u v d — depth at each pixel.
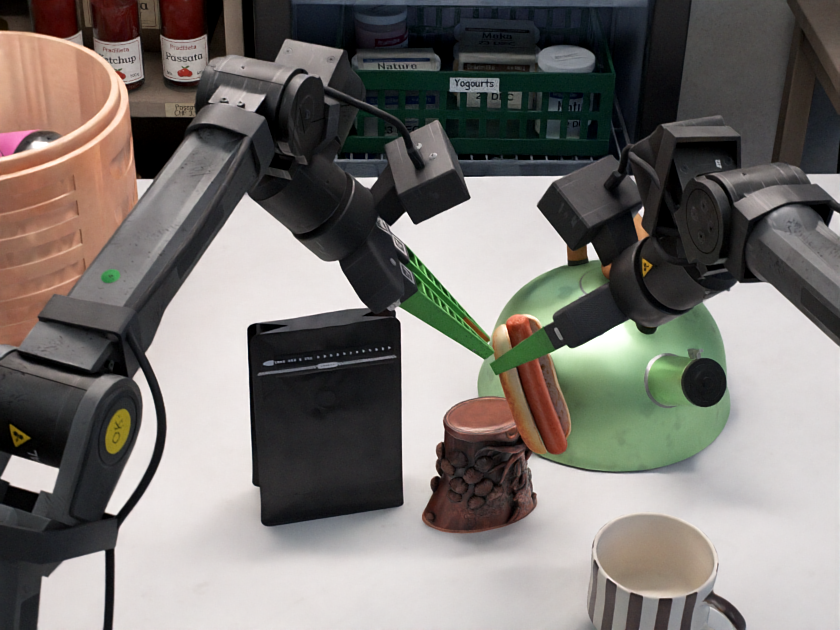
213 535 1.356
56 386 0.838
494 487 1.343
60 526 0.825
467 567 1.330
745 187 0.967
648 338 1.426
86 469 0.828
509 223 1.812
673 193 1.042
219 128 0.970
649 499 1.409
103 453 0.842
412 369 1.567
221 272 1.710
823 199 0.953
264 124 0.976
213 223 0.947
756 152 2.665
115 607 1.281
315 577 1.316
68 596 1.290
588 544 1.358
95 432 0.829
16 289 1.396
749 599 1.306
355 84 1.107
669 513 1.394
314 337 1.283
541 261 1.744
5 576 0.820
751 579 1.326
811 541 1.367
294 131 1.004
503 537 1.363
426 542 1.355
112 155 1.419
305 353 1.289
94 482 0.840
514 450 1.324
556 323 1.117
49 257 1.397
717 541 1.365
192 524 1.367
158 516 1.375
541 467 1.444
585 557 1.344
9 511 0.817
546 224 1.812
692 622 1.236
